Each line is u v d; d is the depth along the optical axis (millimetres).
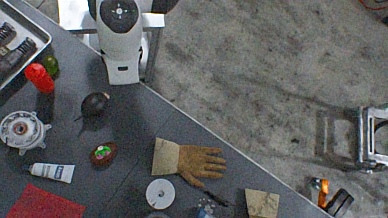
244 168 1306
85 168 1211
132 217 1201
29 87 1242
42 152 1201
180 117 1309
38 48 1274
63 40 1301
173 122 1300
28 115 1142
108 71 761
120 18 636
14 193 1159
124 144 1251
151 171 1246
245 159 1315
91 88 1277
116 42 667
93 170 1214
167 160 1240
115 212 1196
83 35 2198
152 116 1292
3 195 1153
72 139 1226
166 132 1287
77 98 1261
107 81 1293
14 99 1225
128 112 1280
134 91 1302
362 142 2321
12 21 1281
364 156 2233
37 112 1227
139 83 1312
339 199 2142
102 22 636
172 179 1252
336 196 2158
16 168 1177
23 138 1118
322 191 2287
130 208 1207
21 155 1188
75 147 1222
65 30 1311
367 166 2264
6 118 1115
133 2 645
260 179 1307
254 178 1304
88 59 1300
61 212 1165
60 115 1238
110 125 1258
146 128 1278
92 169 1214
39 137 1181
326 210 2125
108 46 695
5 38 1263
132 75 771
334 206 2126
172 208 1230
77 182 1197
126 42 672
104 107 1205
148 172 1243
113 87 1292
